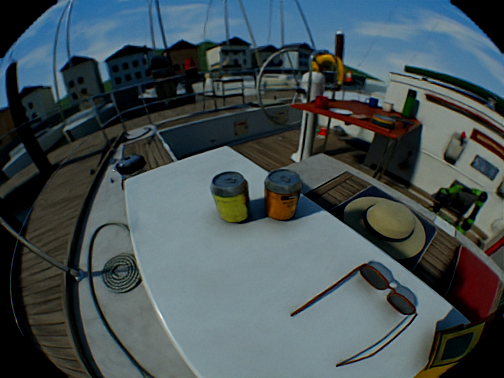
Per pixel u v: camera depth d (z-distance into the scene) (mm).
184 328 184
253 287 245
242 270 272
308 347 155
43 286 722
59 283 826
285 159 1812
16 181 2598
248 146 2100
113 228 626
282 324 191
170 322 189
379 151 1454
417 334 120
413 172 1235
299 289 238
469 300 192
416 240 450
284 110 2349
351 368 108
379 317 173
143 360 220
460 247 386
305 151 1690
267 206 335
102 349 205
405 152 1230
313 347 154
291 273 262
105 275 436
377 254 271
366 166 1659
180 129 1754
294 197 300
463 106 610
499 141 436
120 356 207
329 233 323
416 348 96
